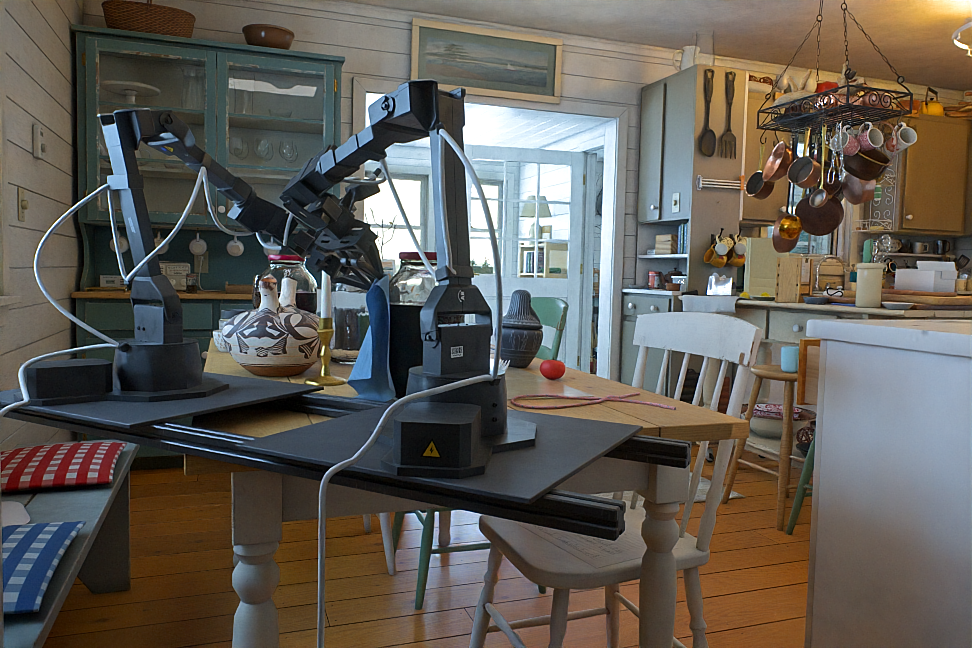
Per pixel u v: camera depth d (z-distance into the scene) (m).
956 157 5.191
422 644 1.941
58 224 1.106
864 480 1.474
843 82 3.137
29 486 1.710
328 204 1.167
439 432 0.733
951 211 5.210
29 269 2.636
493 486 0.703
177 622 2.028
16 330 2.476
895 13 3.983
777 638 2.018
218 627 2.006
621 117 4.613
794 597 2.281
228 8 3.820
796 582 2.393
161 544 2.589
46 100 2.878
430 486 0.757
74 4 3.400
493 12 4.114
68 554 1.371
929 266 2.949
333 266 1.324
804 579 2.419
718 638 2.010
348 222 1.213
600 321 4.815
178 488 3.241
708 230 4.212
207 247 3.851
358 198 1.219
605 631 2.035
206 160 1.210
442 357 0.877
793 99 3.259
